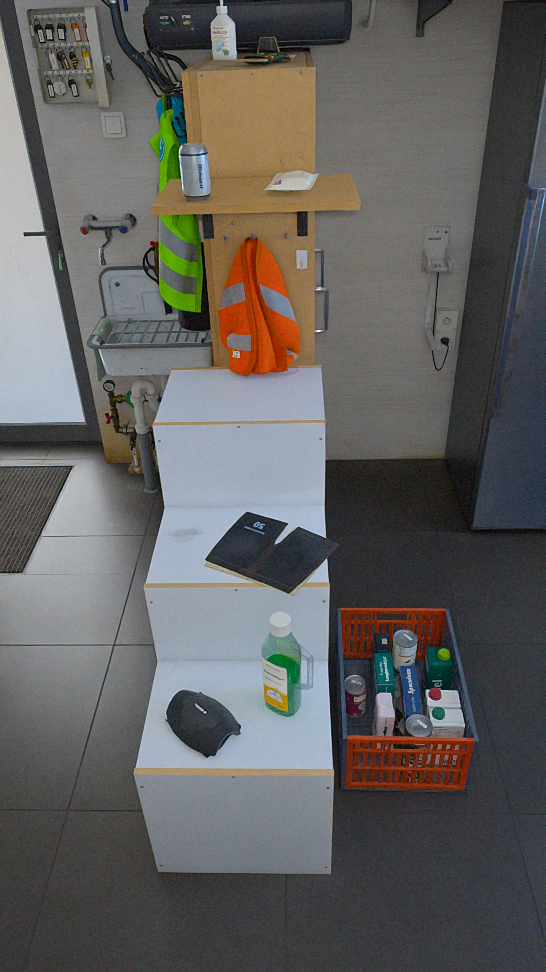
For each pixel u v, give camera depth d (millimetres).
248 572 1684
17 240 2997
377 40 2375
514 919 1666
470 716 1861
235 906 1711
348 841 1833
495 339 2412
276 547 1757
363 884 1743
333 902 1711
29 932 1678
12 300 3151
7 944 1658
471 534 2855
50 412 3479
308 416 1789
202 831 1666
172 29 2085
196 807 1607
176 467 1848
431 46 2380
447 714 1924
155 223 2741
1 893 1754
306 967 1598
